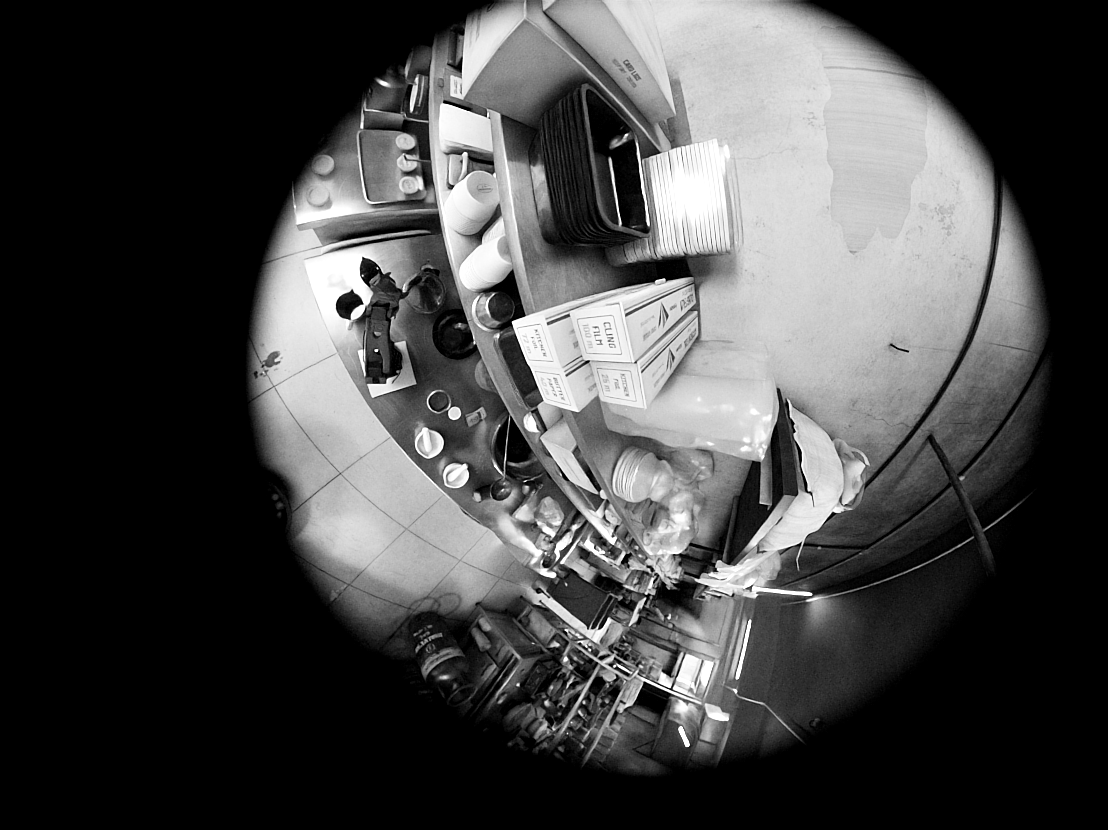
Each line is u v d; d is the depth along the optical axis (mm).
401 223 319
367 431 523
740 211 342
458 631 592
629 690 583
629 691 575
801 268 347
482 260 250
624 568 2149
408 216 313
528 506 843
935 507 343
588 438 345
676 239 284
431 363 469
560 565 1021
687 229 267
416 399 423
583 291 303
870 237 239
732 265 413
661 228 279
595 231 182
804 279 355
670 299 283
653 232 291
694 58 155
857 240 256
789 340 436
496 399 721
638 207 241
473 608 812
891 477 426
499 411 734
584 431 334
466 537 994
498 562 1191
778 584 1446
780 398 462
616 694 1307
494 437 591
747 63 133
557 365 198
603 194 216
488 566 1090
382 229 277
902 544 500
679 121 267
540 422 451
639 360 211
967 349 176
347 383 433
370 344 200
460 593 776
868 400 389
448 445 521
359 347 253
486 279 286
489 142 217
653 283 386
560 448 412
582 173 143
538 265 218
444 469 494
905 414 339
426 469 433
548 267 233
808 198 265
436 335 470
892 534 489
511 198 159
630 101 147
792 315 405
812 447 346
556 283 251
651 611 3148
